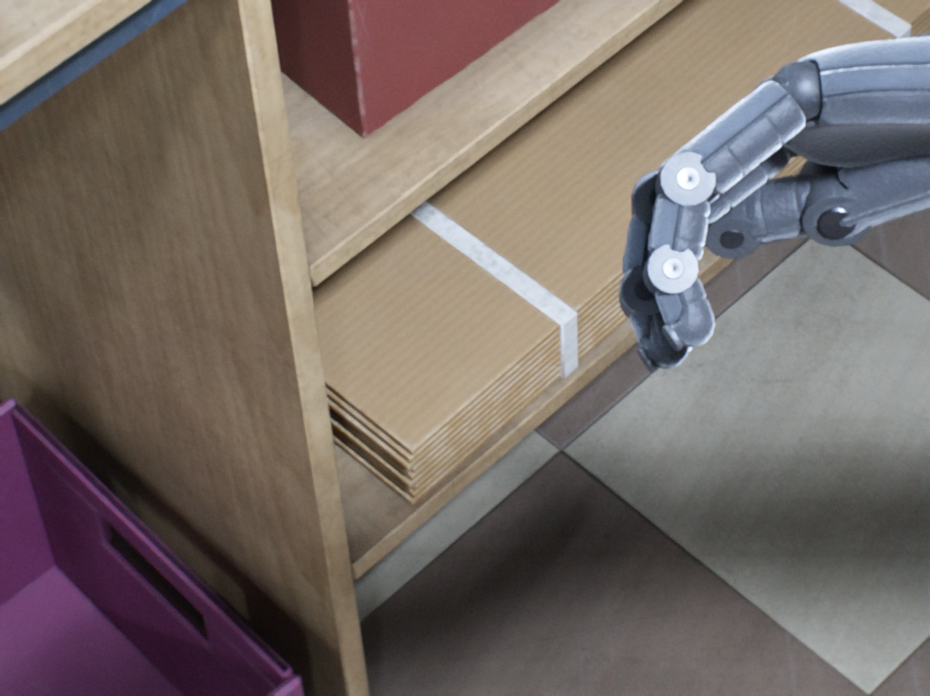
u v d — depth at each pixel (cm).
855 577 199.2
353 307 171.6
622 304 84.0
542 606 198.6
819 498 203.6
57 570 197.7
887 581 198.9
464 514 203.8
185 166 142.7
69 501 184.2
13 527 190.9
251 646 170.3
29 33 113.5
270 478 162.1
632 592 199.1
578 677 194.8
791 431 207.5
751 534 201.8
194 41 132.2
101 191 154.3
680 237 81.6
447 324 170.6
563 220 175.5
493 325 170.4
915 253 218.0
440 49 149.0
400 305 171.6
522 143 179.8
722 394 209.9
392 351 169.4
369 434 167.1
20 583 195.7
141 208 151.2
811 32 185.2
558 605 198.6
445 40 148.8
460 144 148.4
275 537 168.0
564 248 174.1
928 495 203.5
